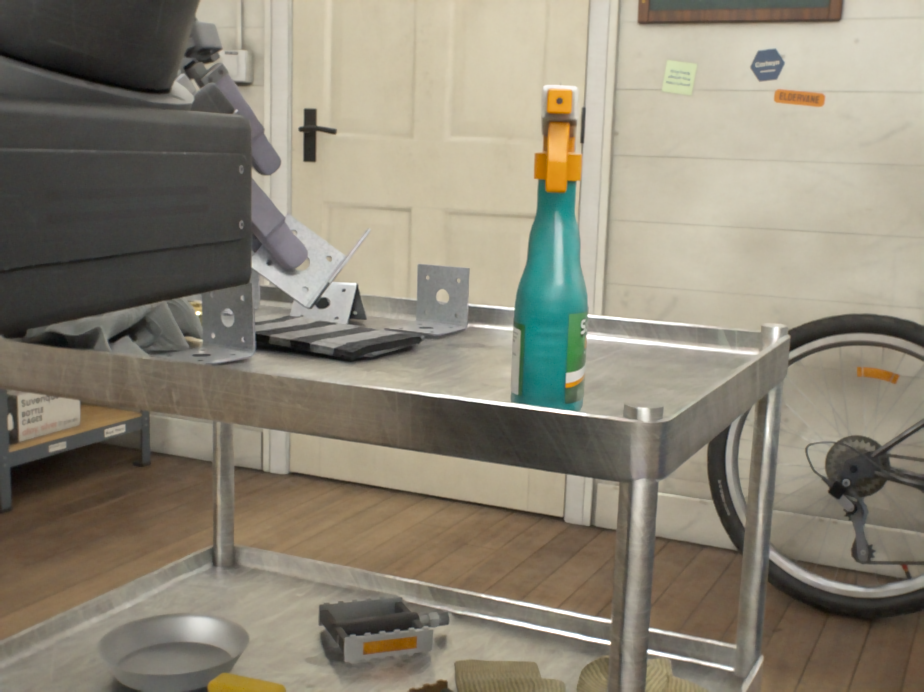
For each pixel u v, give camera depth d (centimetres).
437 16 311.1
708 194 287.9
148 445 356.1
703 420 80.5
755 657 114.6
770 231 283.0
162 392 86.4
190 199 49.4
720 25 280.7
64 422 331.2
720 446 266.8
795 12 271.4
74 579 262.2
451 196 317.1
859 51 268.7
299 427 81.8
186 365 85.1
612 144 296.2
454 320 120.1
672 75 287.0
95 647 116.9
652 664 111.2
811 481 287.7
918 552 278.3
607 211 297.9
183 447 366.5
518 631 124.5
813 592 258.7
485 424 75.7
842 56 270.3
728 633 245.0
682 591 267.9
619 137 295.1
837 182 274.9
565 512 316.6
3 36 43.5
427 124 316.9
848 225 275.3
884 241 272.5
